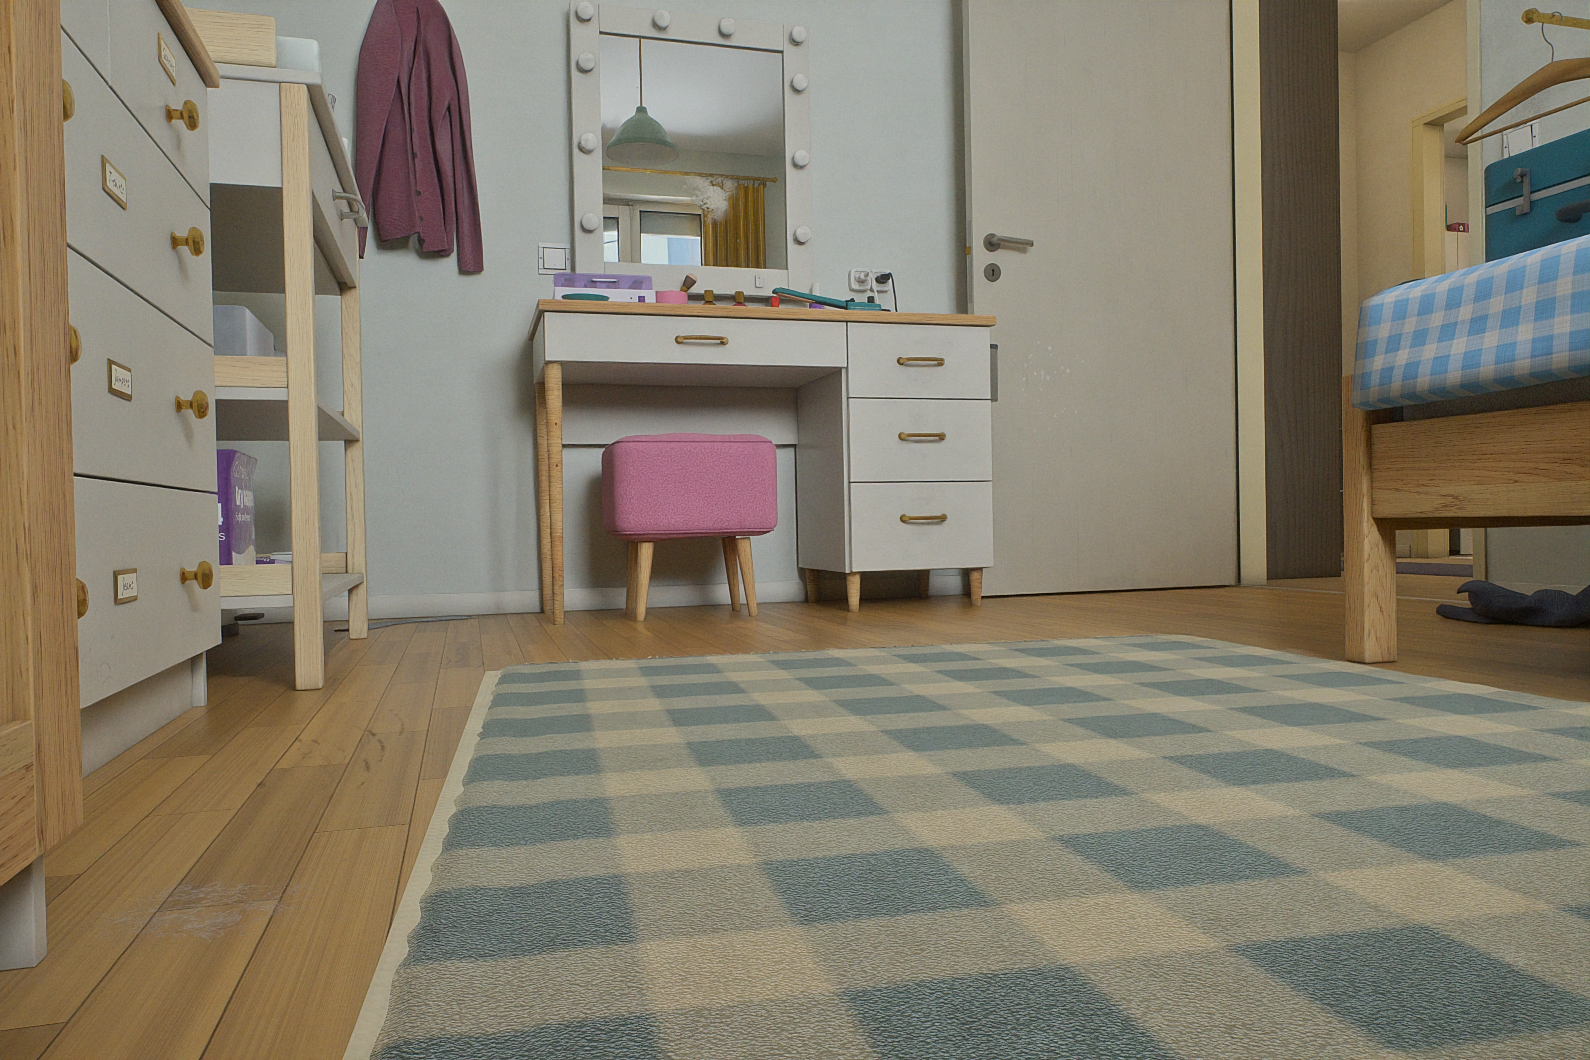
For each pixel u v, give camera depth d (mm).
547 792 949
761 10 3148
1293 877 689
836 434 2816
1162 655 1777
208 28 1569
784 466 3177
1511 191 1579
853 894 673
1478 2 2579
